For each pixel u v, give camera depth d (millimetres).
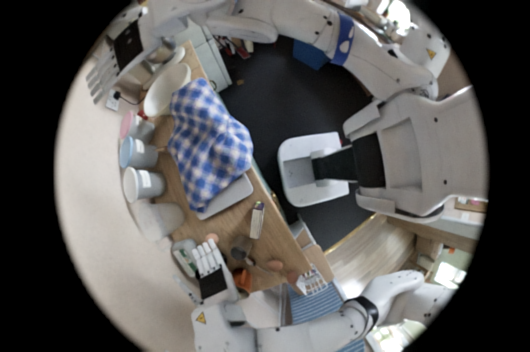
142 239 237
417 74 51
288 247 368
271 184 1272
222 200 355
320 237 1255
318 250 622
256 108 1297
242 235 370
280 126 1290
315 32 89
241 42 1339
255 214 301
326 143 904
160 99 337
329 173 487
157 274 207
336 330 58
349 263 1240
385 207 167
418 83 60
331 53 115
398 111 109
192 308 215
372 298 96
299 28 89
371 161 213
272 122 1292
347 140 1288
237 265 366
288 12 68
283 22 83
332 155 428
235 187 356
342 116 1297
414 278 66
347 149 317
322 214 1263
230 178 335
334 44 98
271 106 1297
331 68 1322
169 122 381
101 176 140
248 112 1295
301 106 1298
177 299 199
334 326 66
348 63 118
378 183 204
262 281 363
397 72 74
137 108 390
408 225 824
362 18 402
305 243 1157
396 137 146
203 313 85
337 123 1293
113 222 146
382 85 108
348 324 62
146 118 370
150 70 323
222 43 1155
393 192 156
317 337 54
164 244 324
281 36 1345
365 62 99
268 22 83
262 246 369
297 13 68
